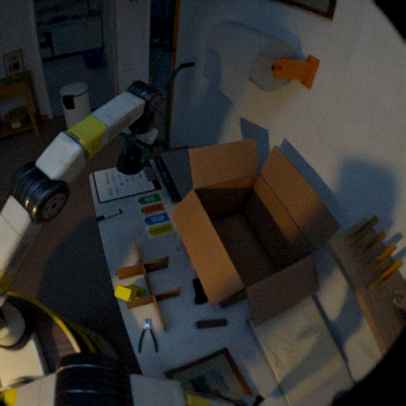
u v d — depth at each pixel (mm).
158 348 725
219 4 1006
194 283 882
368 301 406
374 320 367
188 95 1716
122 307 825
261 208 983
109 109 517
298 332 728
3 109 2522
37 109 2691
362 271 466
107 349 1112
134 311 818
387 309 379
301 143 828
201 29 1264
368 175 562
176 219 915
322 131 712
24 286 1478
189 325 791
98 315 1421
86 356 237
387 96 426
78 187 2160
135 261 961
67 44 4480
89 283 1573
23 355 486
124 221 1089
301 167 858
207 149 860
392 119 433
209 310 834
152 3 4335
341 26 475
